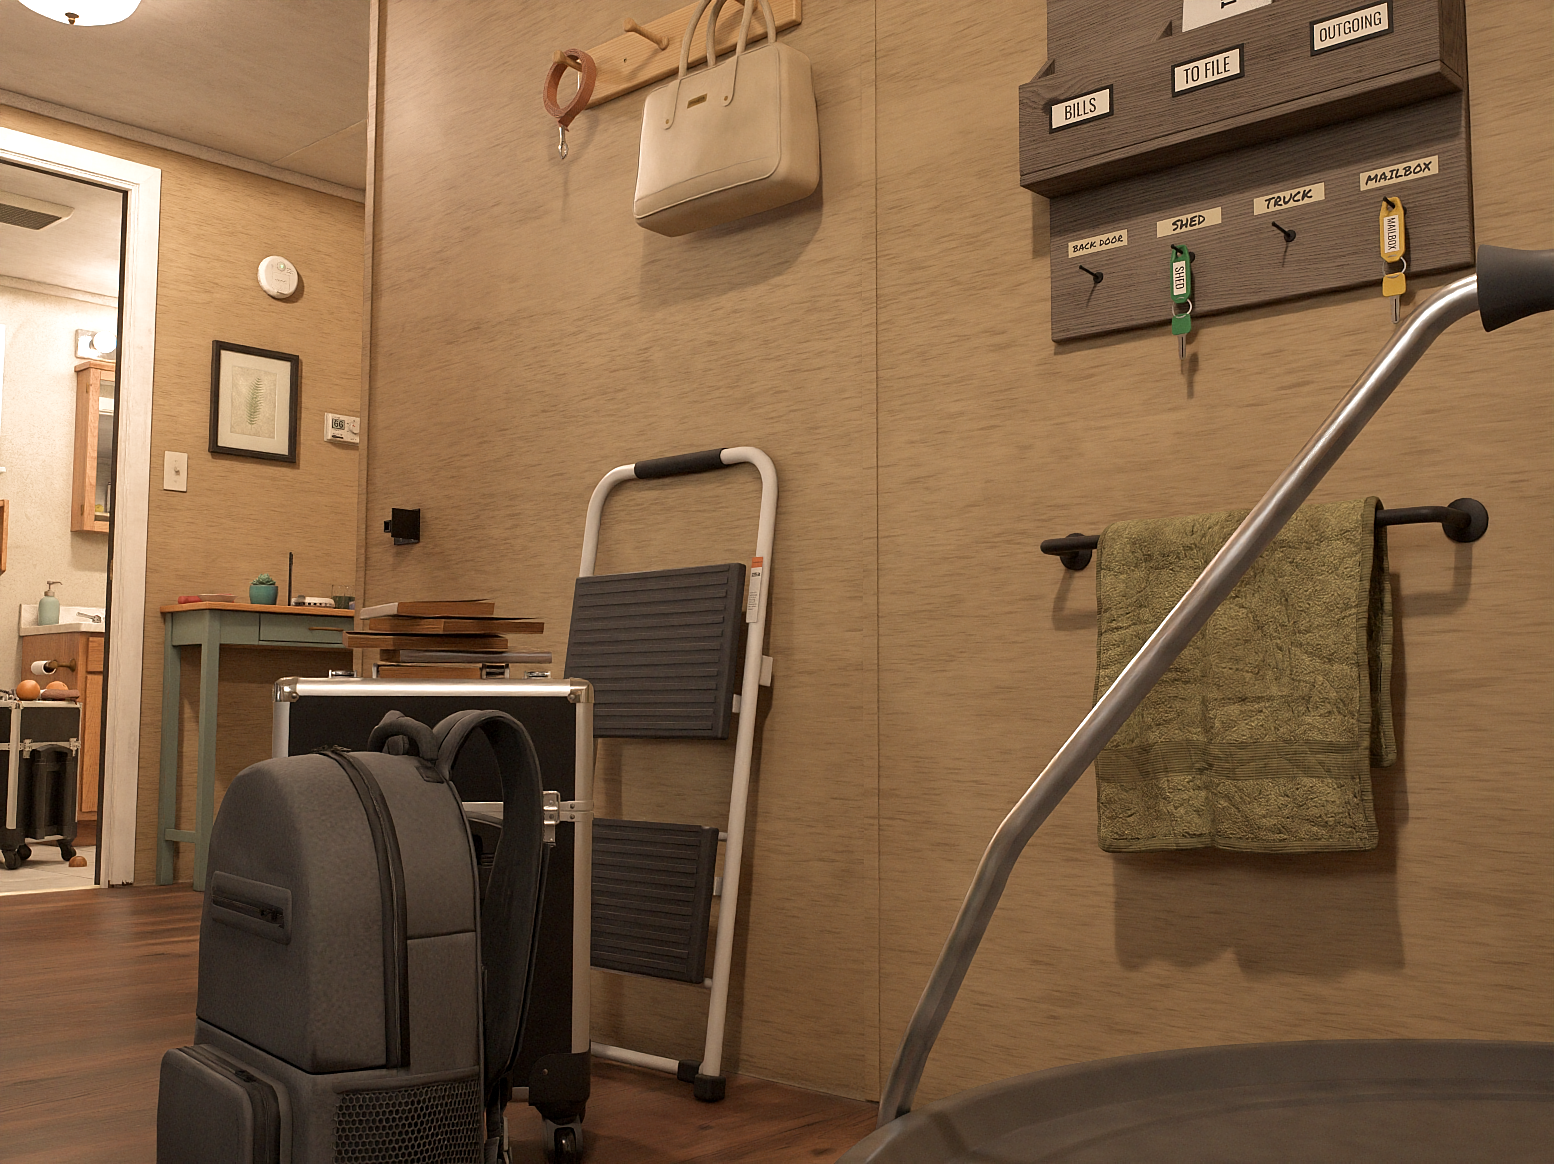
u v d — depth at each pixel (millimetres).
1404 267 1537
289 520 4845
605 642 2249
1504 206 1514
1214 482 1704
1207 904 1676
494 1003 1319
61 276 6115
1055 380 1853
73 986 2796
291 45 3996
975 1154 325
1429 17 1496
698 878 2023
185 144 4656
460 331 2694
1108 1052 1745
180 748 4543
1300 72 1583
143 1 3751
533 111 2593
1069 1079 365
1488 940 1478
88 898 4124
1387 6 1524
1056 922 1802
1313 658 1517
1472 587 1510
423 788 1302
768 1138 1803
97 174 4463
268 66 4126
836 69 2130
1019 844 320
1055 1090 360
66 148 4388
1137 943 1730
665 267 2342
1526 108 1506
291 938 1214
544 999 1662
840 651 2054
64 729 5125
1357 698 1484
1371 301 1597
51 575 6167
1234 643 1574
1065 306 1830
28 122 4331
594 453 2426
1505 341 1504
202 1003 1378
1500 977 1468
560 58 2404
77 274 6086
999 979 1850
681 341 2307
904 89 2045
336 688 1658
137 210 4544
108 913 3816
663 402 2325
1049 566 1842
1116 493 1786
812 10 2169
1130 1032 1728
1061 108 1777
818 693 2076
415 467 2760
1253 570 1573
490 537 2595
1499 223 1516
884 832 1984
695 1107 1944
